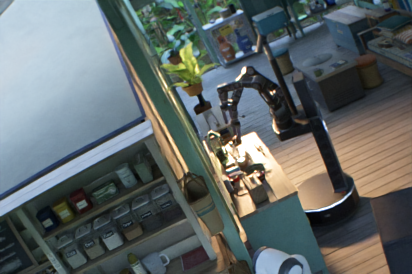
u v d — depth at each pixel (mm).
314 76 6232
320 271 4296
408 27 6270
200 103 7155
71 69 3683
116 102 3335
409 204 3708
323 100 6409
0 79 3994
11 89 3868
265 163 4123
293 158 5954
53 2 4250
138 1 9509
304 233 3871
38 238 3201
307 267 2104
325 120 6342
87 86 3519
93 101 3423
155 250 3692
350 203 4537
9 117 3705
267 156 4271
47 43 3983
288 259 1992
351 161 5352
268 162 4183
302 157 5879
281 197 3695
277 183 3867
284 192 3727
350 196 4515
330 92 6289
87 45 3746
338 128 6034
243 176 3815
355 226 4522
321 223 4609
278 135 4237
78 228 3313
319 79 6151
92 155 3119
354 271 4106
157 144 3185
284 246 3911
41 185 3143
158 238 3647
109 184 3152
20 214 3105
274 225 3811
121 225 3277
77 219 3183
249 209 3766
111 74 3476
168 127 3153
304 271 2093
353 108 6266
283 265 1983
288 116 4137
